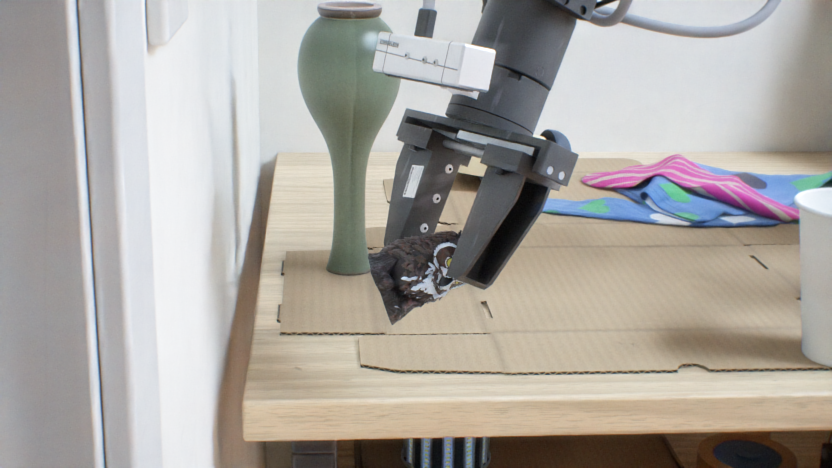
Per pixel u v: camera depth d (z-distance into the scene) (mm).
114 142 364
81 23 354
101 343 382
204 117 747
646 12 1430
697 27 785
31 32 345
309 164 1384
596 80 1448
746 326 909
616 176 1290
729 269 1037
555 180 710
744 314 933
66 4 344
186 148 644
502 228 744
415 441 1337
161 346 538
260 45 1407
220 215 863
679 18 1435
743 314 933
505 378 817
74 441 382
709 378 823
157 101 530
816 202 859
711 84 1460
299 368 828
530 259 1055
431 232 797
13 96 350
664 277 1014
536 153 714
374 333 887
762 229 1153
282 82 1421
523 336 883
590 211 1189
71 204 360
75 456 383
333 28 938
